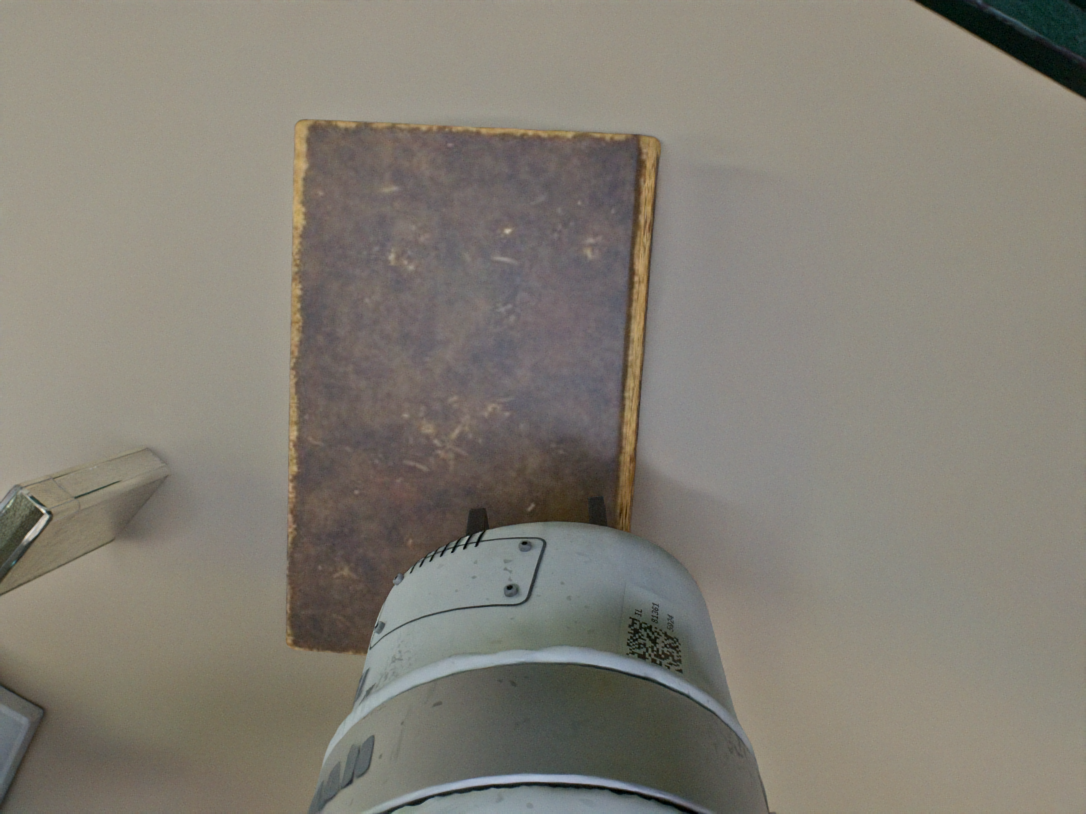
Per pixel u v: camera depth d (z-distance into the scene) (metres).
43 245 0.289
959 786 0.295
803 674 0.293
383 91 0.275
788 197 0.271
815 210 0.271
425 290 0.253
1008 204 0.267
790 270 0.274
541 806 0.097
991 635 0.286
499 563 0.158
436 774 0.103
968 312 0.272
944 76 0.263
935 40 0.262
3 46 0.281
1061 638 0.285
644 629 0.143
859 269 0.273
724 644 0.293
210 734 0.311
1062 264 0.268
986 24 0.414
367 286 0.254
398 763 0.108
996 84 0.262
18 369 0.296
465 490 0.260
